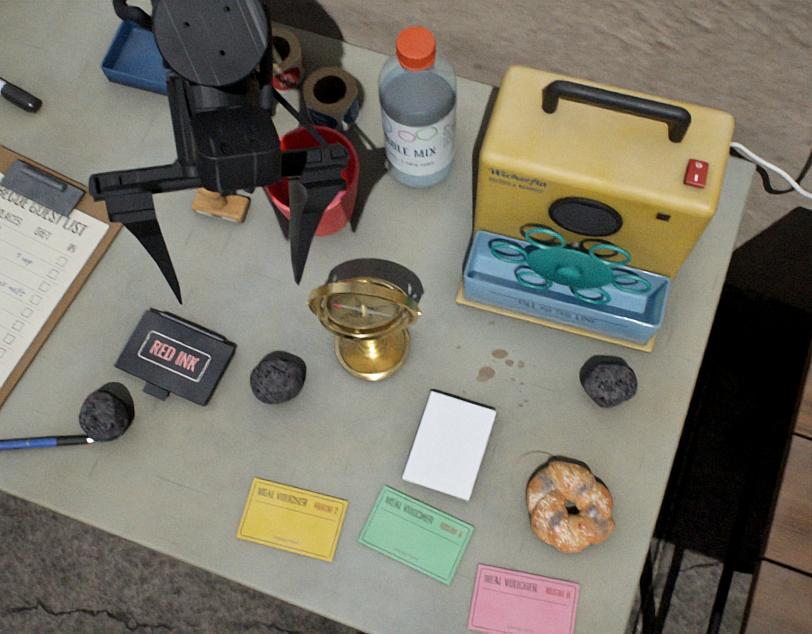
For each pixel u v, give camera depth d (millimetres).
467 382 1013
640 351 1019
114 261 1075
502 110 867
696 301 1036
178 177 598
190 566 1682
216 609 1655
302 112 1132
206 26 498
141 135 1129
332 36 1241
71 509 981
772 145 1119
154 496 983
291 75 1118
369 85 1142
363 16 1173
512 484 975
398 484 979
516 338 1028
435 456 974
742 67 1010
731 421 1739
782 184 1186
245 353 1033
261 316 1046
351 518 969
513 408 1002
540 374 1014
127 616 1656
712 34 980
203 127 525
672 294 1039
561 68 1127
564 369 1015
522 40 1104
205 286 1061
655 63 1056
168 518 975
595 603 933
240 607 1656
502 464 983
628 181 838
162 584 1673
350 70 1150
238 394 1017
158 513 977
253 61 511
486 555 952
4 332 1044
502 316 1037
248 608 1655
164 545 966
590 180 842
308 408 1010
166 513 977
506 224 965
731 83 1041
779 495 963
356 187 1011
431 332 1034
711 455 1719
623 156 847
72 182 1106
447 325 1036
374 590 944
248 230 1082
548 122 861
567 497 950
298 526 966
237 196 1079
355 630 1636
